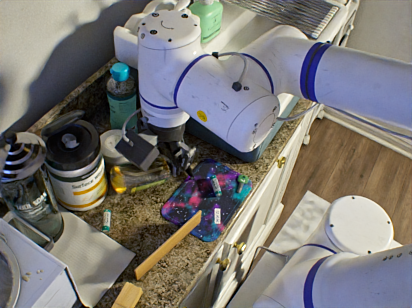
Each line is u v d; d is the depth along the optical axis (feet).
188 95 2.187
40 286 2.050
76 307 2.505
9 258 2.119
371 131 7.734
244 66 2.168
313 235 3.056
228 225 2.984
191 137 3.468
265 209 5.185
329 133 7.787
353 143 7.674
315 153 7.459
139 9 3.883
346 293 2.217
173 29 2.180
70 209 2.945
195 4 3.264
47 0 2.830
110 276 2.674
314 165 7.287
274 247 3.829
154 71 2.262
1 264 2.242
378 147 7.659
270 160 3.374
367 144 7.685
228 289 5.391
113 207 3.011
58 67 3.275
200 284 3.495
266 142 3.286
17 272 2.072
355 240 2.849
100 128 3.465
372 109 2.042
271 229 6.321
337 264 2.453
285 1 3.724
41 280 2.070
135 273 2.604
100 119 3.527
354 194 6.956
